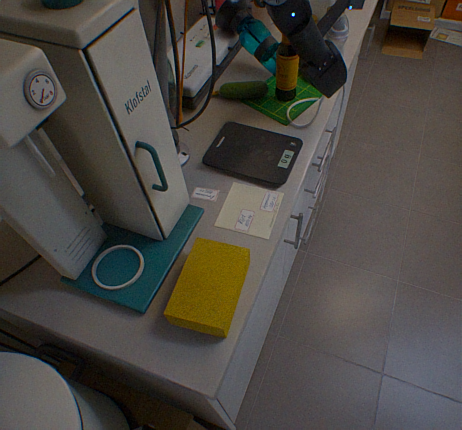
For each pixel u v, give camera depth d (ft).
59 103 1.314
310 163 2.963
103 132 1.644
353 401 4.593
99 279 2.248
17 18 1.293
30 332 3.015
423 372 4.791
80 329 2.132
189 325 2.058
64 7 1.322
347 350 4.961
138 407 3.270
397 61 9.073
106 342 2.087
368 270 5.672
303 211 4.375
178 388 2.196
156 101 1.819
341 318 5.223
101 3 1.354
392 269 5.681
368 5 4.483
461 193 6.573
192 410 3.673
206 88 3.345
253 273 2.341
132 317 2.173
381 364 4.852
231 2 3.311
